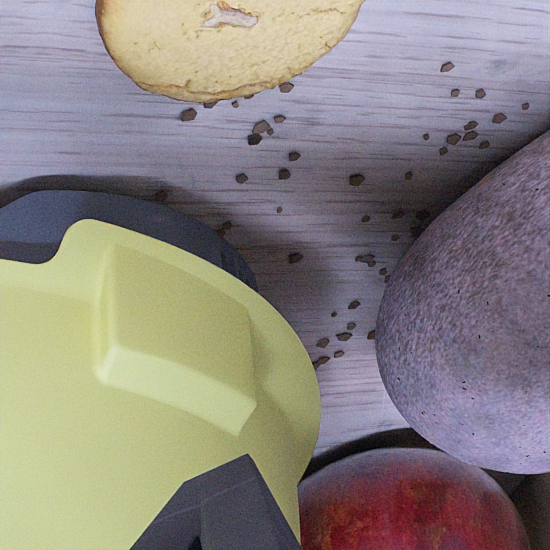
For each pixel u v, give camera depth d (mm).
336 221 397
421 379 379
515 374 358
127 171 353
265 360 348
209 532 158
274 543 144
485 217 363
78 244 312
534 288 350
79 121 333
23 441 283
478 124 381
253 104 347
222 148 357
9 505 274
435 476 478
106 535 283
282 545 144
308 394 373
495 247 356
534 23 354
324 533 470
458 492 475
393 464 481
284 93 347
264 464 333
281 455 347
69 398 294
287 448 356
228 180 368
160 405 308
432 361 373
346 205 392
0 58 309
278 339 352
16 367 291
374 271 423
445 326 366
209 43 310
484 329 358
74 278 310
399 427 511
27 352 295
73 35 310
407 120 370
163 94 323
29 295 303
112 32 301
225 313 331
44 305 304
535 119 387
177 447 306
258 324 345
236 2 302
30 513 276
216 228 383
